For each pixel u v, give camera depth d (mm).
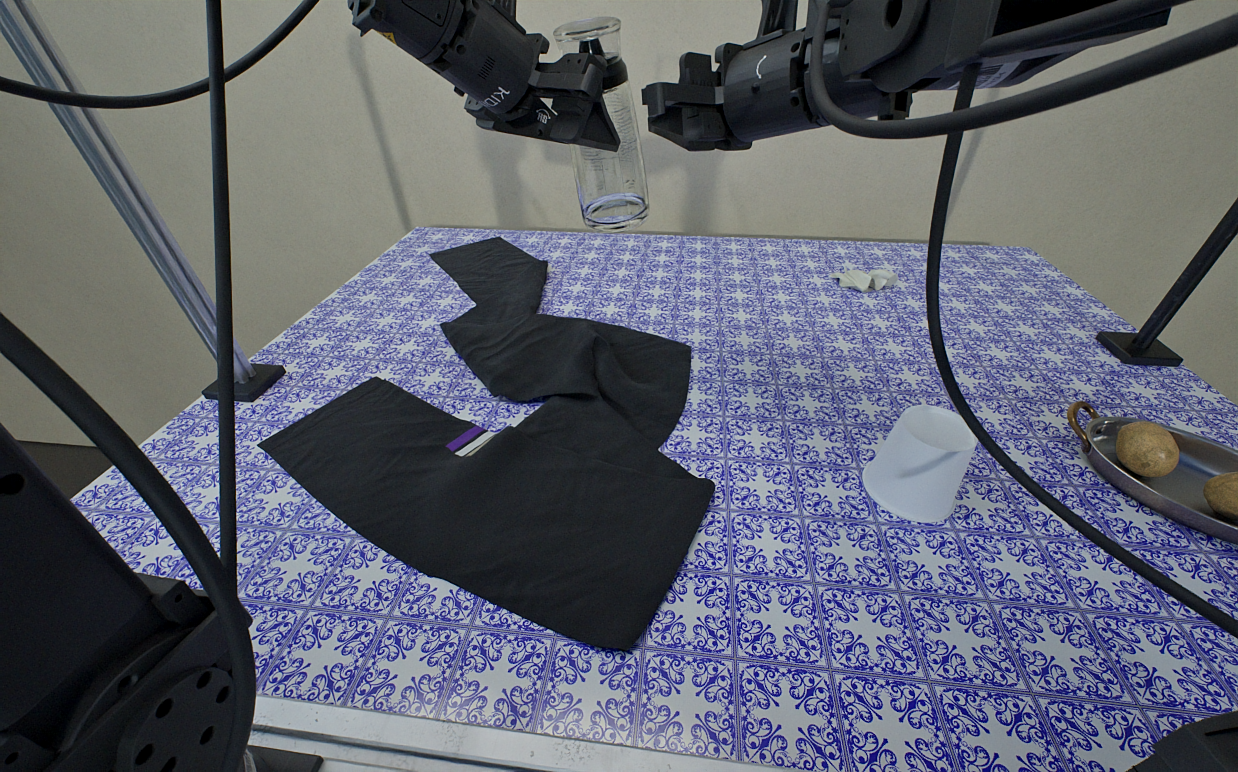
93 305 1332
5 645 137
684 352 624
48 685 148
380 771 255
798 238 1001
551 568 385
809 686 321
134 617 172
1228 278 953
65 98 213
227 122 990
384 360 622
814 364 604
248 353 1375
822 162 909
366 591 377
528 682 325
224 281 209
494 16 328
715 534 414
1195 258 540
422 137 964
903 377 581
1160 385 563
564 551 397
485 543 405
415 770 261
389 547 405
